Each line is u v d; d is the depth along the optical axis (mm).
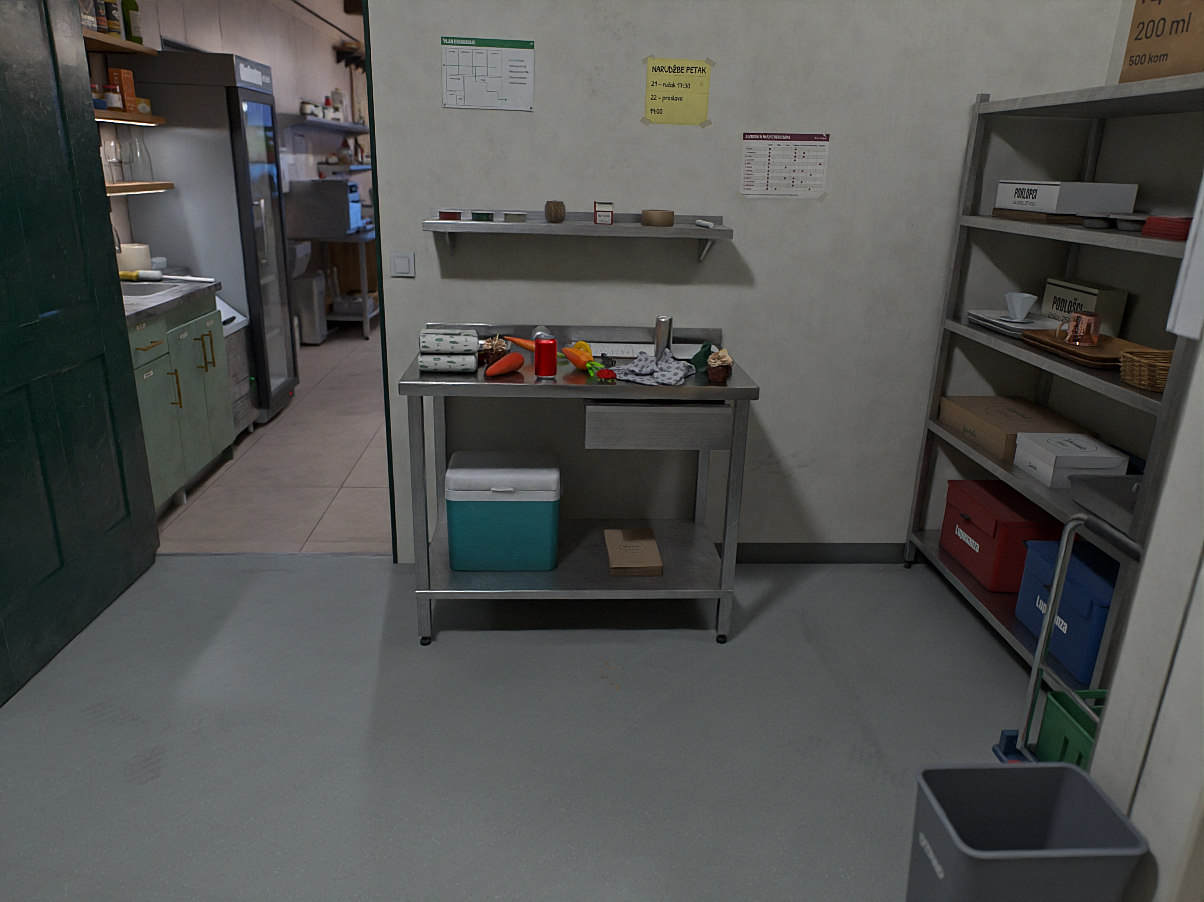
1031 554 2586
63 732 2260
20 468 2411
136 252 4054
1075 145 2924
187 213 4424
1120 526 2201
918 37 2780
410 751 2232
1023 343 2629
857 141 2873
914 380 3164
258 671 2555
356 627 2811
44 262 2500
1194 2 1949
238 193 4420
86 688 2447
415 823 1991
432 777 2141
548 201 2733
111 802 2024
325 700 2429
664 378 2505
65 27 2574
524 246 2914
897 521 3350
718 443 2557
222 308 4450
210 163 4353
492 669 2604
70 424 2645
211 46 5489
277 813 2007
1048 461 2503
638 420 2517
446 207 2856
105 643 2673
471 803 2059
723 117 2820
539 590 2679
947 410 3095
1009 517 2801
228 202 4420
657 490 3240
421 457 2510
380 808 2033
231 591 3015
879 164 2902
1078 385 2994
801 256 2987
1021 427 2770
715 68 2770
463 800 2068
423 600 2663
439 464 3083
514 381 2456
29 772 2112
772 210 2929
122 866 1845
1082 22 2798
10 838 1909
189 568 3171
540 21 2692
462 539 2746
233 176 4381
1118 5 2788
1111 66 2834
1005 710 2488
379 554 3330
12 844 1893
